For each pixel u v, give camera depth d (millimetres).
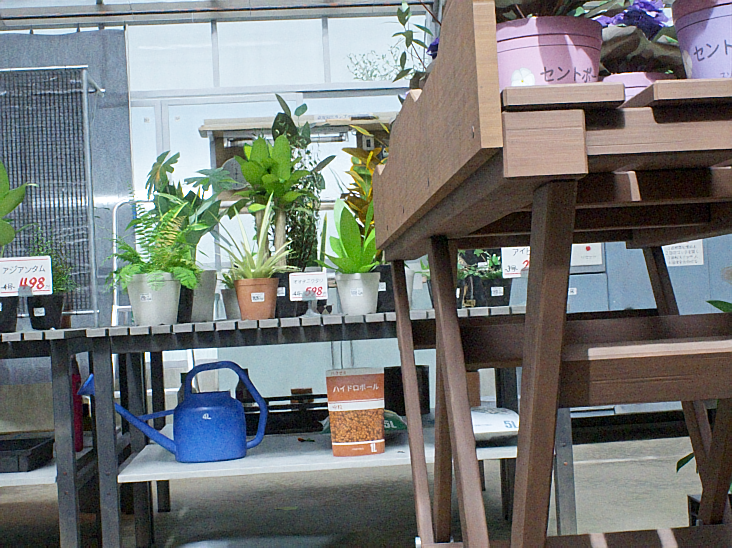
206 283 3552
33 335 2953
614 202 1088
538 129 701
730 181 1093
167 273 3049
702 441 1654
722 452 1510
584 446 5578
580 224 1489
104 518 2976
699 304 5624
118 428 4286
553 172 701
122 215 6029
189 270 3073
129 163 6051
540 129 701
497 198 823
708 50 869
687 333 1224
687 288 5622
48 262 3009
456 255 1319
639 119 714
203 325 2975
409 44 3686
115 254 3066
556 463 3077
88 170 3725
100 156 6020
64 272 3558
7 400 6162
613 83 702
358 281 3083
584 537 1552
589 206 1103
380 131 6049
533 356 794
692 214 1496
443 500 1516
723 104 719
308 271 3923
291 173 3359
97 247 6011
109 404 2985
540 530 868
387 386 4208
